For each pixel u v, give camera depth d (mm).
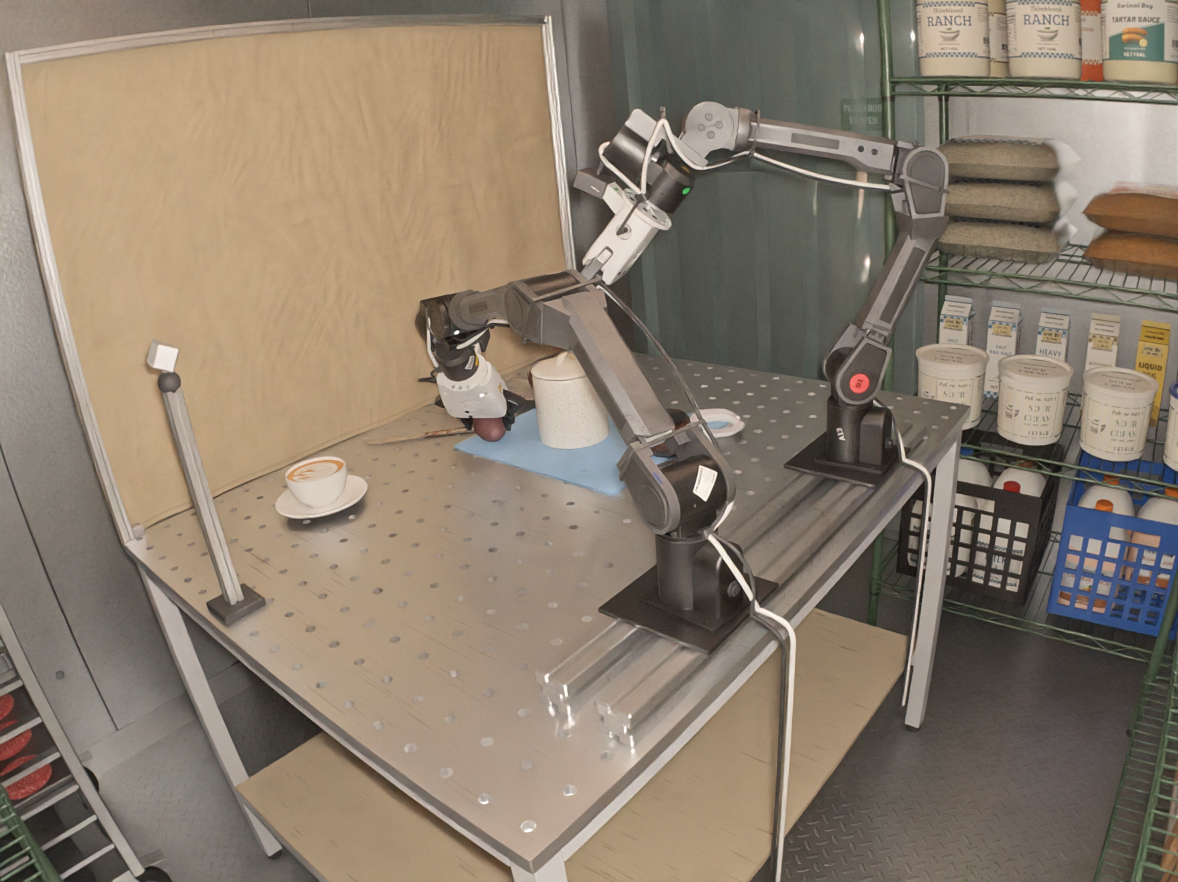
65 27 1334
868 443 1066
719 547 764
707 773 1324
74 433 1541
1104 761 1436
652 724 717
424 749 719
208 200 1193
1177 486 1364
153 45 1046
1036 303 1868
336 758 1423
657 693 713
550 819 630
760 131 930
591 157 2589
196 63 1118
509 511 1161
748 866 1128
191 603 987
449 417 1552
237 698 1945
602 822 682
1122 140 1585
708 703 769
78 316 1065
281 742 1784
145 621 1736
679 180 953
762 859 1137
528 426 1458
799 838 1415
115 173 1064
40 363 1456
